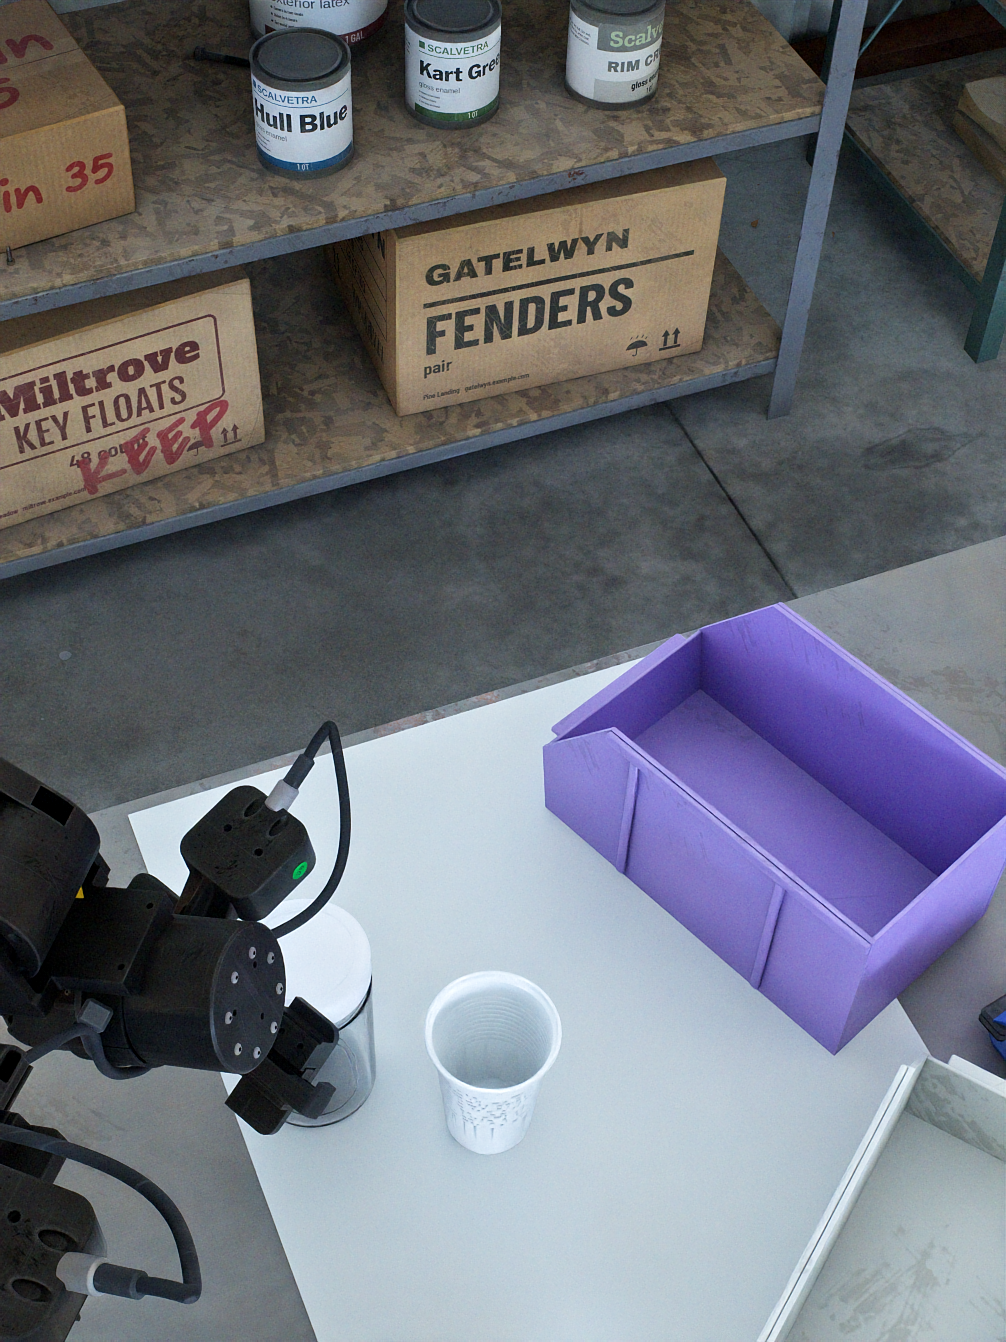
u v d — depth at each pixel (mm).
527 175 2173
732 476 2579
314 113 2082
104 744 2267
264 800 882
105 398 2238
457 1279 1004
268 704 2312
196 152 2171
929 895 1026
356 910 1145
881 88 2954
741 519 2529
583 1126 1062
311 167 2134
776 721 1208
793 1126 1065
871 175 2863
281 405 2465
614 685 1188
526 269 2337
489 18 2140
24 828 756
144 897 790
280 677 2339
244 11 2356
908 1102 1062
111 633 2374
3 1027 1091
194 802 1191
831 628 1299
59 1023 799
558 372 2491
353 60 2295
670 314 2479
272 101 2075
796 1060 1091
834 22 2827
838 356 2738
